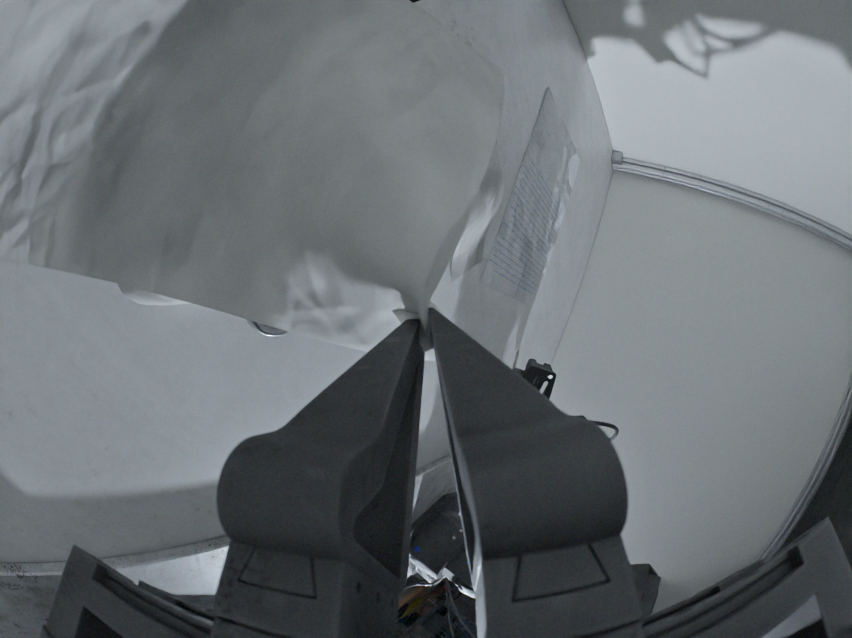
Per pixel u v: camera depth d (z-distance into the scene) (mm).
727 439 511
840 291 338
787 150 295
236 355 181
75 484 100
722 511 479
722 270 557
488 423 50
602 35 338
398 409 65
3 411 60
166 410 150
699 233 594
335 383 65
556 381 799
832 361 347
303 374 229
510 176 350
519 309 504
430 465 449
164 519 157
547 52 318
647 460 628
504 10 234
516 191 371
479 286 381
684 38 253
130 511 134
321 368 241
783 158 320
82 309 98
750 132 334
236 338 178
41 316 79
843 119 138
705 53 253
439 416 422
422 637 1436
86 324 102
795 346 423
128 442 131
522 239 427
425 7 176
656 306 658
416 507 457
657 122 485
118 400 124
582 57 399
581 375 761
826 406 345
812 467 341
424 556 468
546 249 509
